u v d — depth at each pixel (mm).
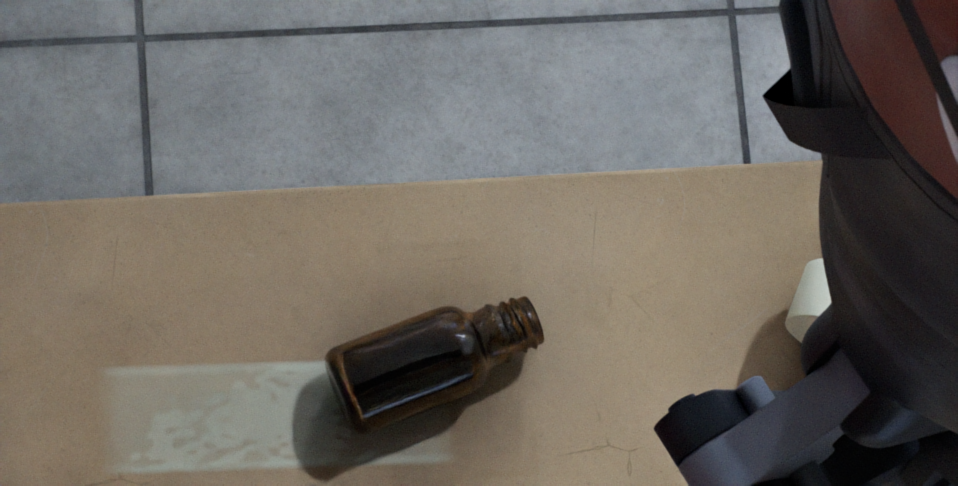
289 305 716
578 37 1565
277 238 720
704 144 1558
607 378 721
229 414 707
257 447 705
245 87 1534
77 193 1508
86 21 1532
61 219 714
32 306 708
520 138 1546
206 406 707
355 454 708
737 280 732
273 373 710
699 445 359
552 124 1550
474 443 713
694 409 360
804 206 739
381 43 1550
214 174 1520
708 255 733
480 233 727
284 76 1538
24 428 700
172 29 1537
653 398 721
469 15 1560
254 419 707
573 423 717
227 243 718
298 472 705
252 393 708
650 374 723
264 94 1534
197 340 711
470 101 1548
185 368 708
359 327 717
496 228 727
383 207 725
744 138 1562
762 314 731
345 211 724
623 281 728
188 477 702
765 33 1579
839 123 248
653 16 1573
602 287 727
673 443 362
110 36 1532
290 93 1536
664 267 730
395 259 722
